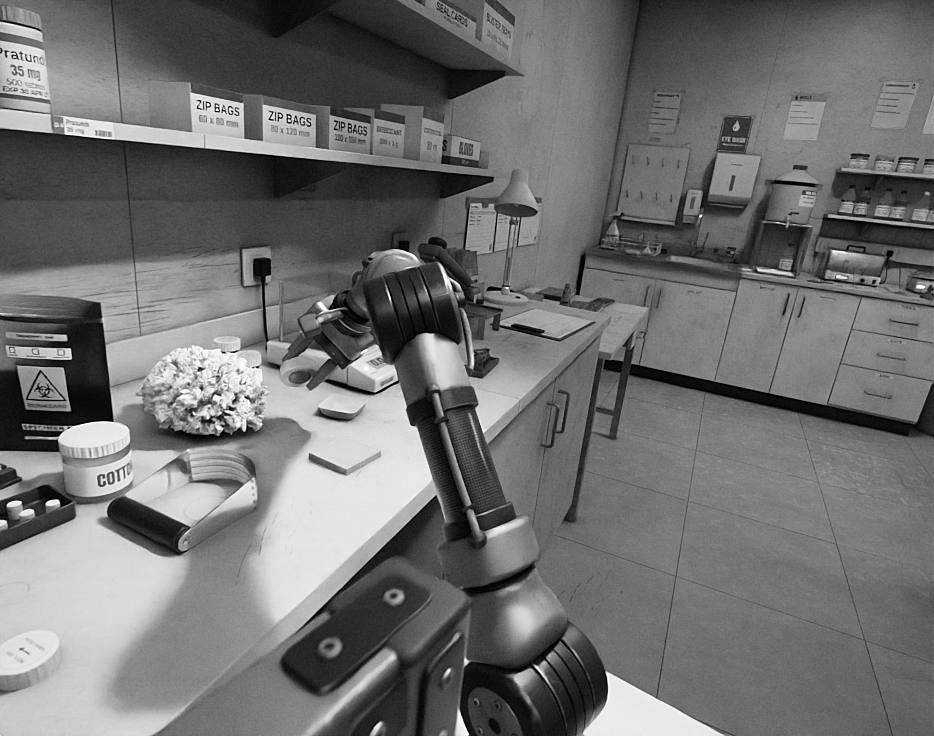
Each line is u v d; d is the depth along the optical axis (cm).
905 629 194.6
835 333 364.5
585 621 183.2
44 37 81.8
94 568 58.9
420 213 191.2
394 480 81.3
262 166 124.0
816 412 386.5
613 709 67.4
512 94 240.2
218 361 84.3
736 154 406.8
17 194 82.9
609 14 349.9
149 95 87.0
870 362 360.6
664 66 422.0
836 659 178.4
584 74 329.3
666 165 436.6
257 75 117.5
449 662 16.1
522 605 40.9
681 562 217.6
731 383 397.8
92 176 92.0
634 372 430.8
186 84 84.1
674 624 185.9
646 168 442.8
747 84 403.7
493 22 164.1
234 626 53.6
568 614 185.4
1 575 56.8
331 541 66.9
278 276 135.9
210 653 50.5
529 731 37.9
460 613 16.4
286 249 136.4
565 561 211.2
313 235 144.2
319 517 71.1
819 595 207.2
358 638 14.9
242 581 59.3
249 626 53.8
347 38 139.9
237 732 12.4
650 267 402.4
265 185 126.0
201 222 112.8
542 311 193.5
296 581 60.1
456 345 47.0
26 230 85.0
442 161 162.1
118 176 95.8
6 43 60.6
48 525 63.6
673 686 162.5
